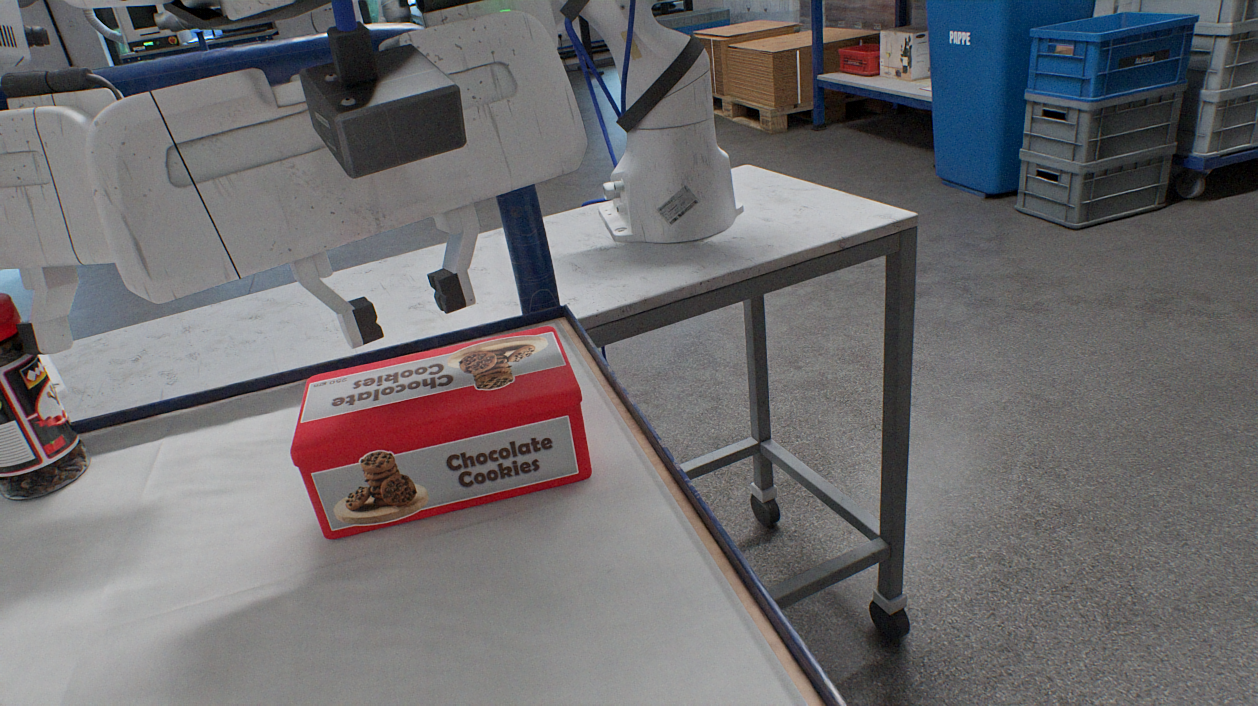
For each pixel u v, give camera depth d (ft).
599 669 0.910
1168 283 7.566
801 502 5.435
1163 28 8.254
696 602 0.983
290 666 0.975
